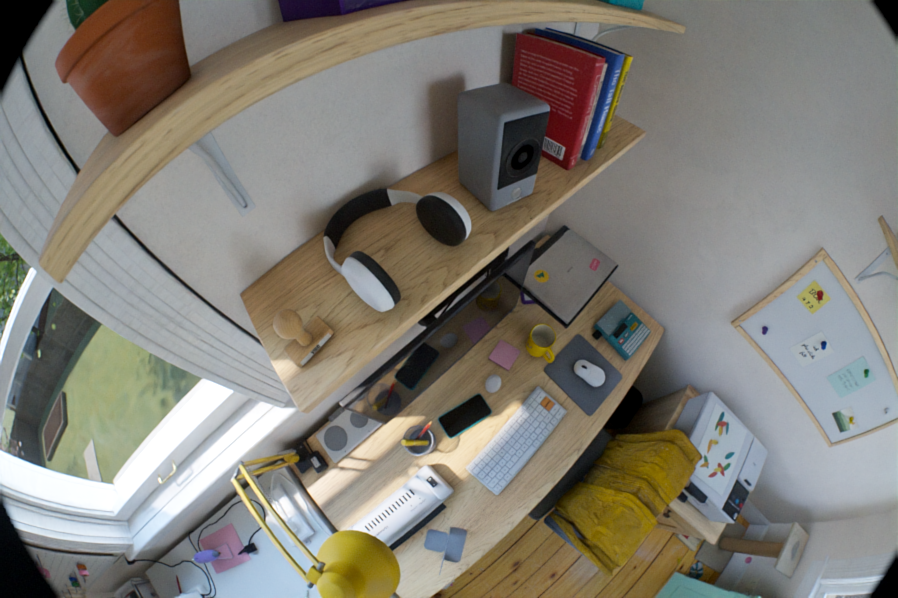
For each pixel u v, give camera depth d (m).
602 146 0.543
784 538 0.648
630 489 0.614
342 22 0.100
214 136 0.219
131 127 0.076
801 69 0.204
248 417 0.588
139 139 0.061
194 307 0.299
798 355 0.532
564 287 0.893
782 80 0.261
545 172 0.491
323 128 0.318
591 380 0.862
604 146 0.547
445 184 0.471
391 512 0.652
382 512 0.650
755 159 0.433
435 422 0.840
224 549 0.551
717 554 0.950
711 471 0.685
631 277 1.008
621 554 0.495
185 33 0.118
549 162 0.507
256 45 0.106
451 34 0.332
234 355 0.407
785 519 0.726
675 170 0.637
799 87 0.235
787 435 0.653
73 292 0.133
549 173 0.490
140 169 0.068
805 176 0.337
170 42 0.066
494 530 0.679
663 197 0.718
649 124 0.611
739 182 0.503
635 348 0.907
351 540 0.350
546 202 0.451
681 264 0.798
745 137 0.424
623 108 0.636
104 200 0.059
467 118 0.349
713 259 0.689
